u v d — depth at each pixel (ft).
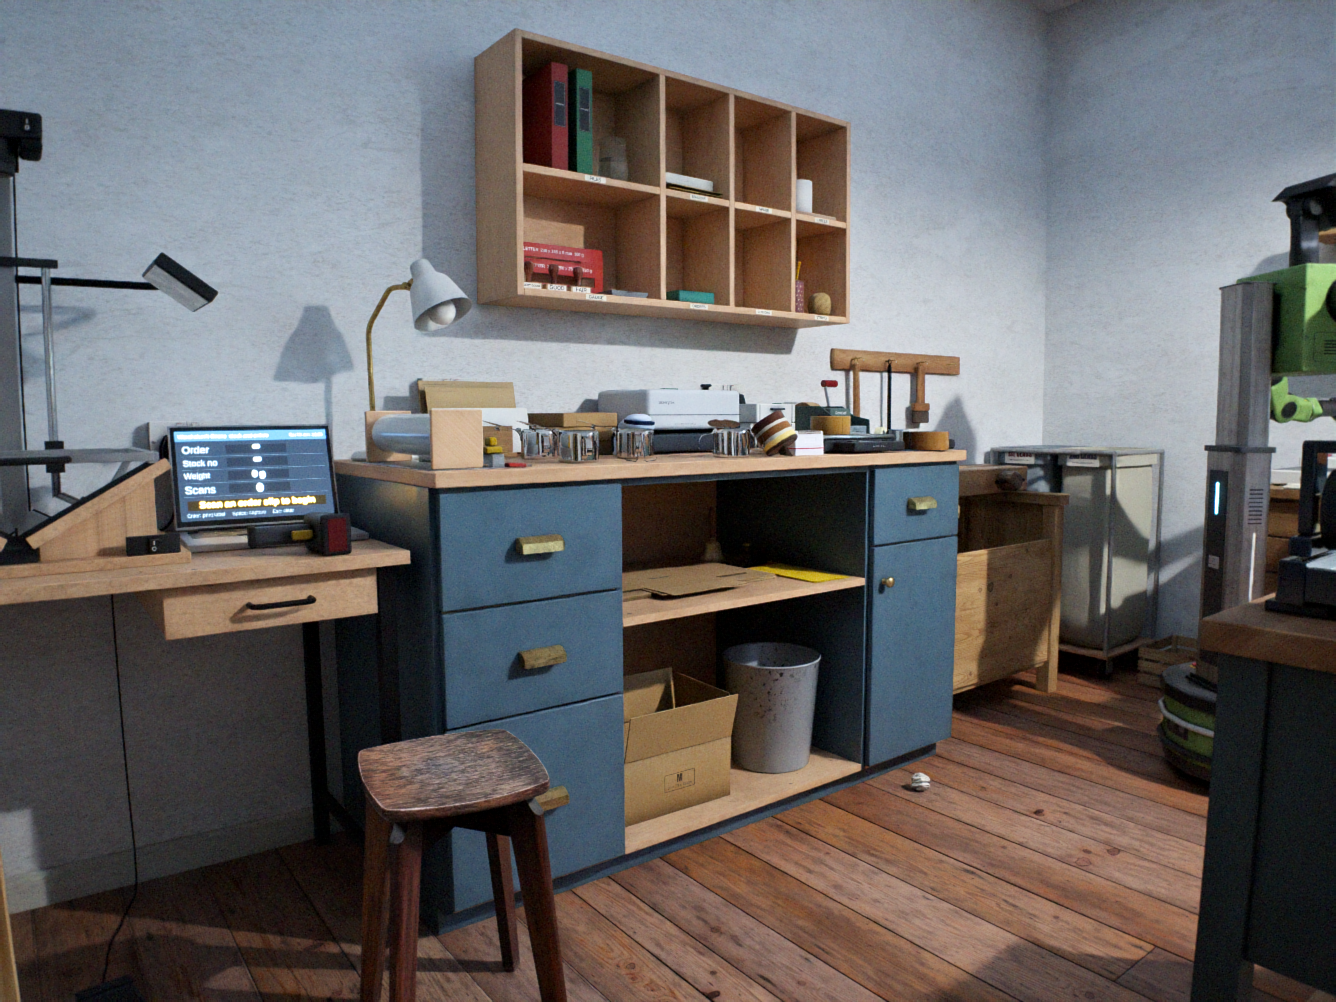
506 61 6.860
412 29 6.975
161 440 6.026
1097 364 12.142
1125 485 10.876
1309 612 3.101
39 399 5.670
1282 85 10.068
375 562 5.136
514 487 5.576
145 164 5.935
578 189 7.469
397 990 4.086
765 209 8.385
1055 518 10.342
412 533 5.481
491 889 5.603
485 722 5.545
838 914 5.861
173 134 6.023
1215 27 10.596
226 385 6.364
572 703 5.920
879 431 8.336
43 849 5.834
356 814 6.799
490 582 5.457
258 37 6.298
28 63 5.471
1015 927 5.657
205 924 5.674
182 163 6.073
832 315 9.296
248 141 6.321
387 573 5.267
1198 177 10.913
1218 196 10.743
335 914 5.839
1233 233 10.639
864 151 10.207
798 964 5.312
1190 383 11.175
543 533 5.656
